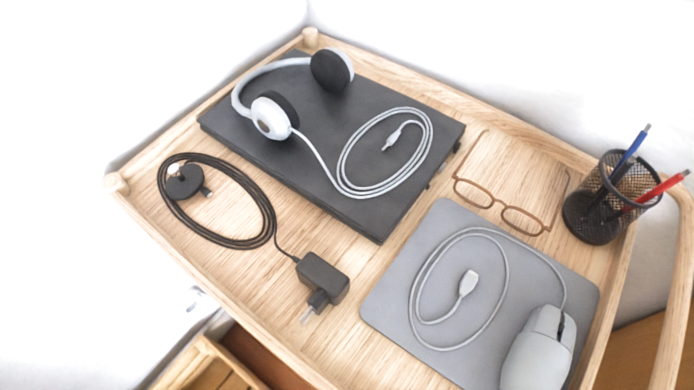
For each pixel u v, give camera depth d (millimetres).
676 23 298
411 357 335
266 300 373
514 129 498
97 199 478
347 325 356
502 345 334
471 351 332
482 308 357
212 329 967
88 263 515
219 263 398
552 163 472
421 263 389
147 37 421
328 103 509
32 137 356
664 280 526
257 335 331
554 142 467
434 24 508
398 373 327
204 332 938
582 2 354
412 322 350
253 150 460
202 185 448
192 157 487
